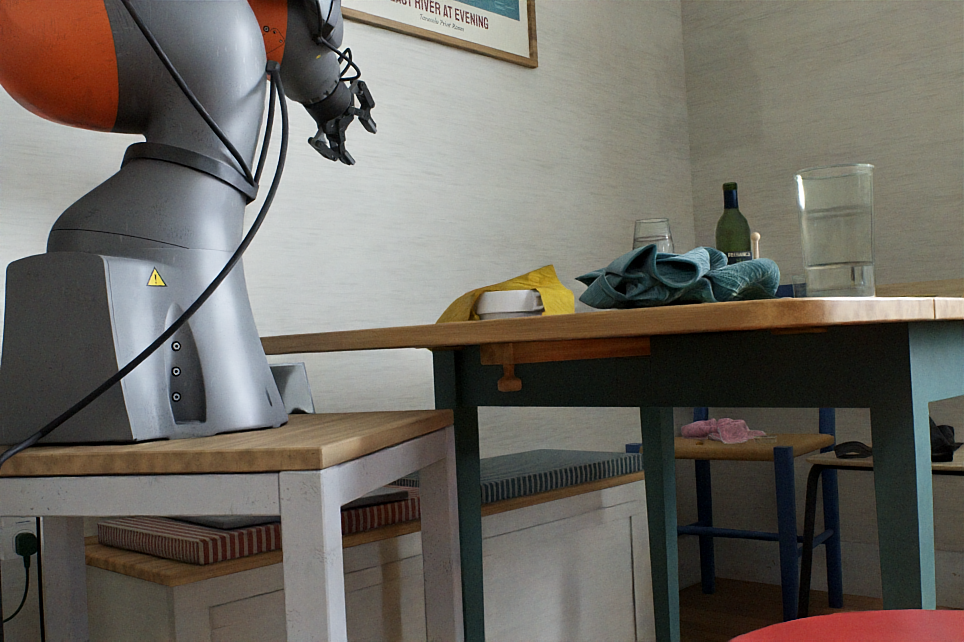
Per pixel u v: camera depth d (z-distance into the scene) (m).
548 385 1.356
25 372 0.772
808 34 2.761
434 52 2.240
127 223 0.821
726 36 2.937
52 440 0.766
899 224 2.596
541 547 1.848
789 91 2.803
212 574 1.320
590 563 1.953
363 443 0.750
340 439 0.717
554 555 1.874
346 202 2.029
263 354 0.905
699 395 1.196
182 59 0.848
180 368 0.821
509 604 1.774
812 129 2.758
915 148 2.565
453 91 2.278
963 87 2.480
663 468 1.854
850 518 2.695
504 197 2.388
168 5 0.838
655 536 1.866
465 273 2.274
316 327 1.955
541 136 2.504
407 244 2.147
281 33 1.375
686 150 3.015
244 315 0.883
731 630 2.420
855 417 2.683
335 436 0.746
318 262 1.968
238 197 0.891
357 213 2.048
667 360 1.226
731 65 2.927
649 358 1.245
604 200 2.687
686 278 0.848
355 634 1.516
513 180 2.416
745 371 1.153
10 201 1.533
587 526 1.943
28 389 0.771
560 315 0.870
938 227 2.528
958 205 2.493
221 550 1.337
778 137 2.828
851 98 2.680
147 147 0.852
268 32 1.371
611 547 2.007
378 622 1.551
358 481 0.739
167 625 1.311
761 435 2.485
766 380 1.135
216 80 0.866
